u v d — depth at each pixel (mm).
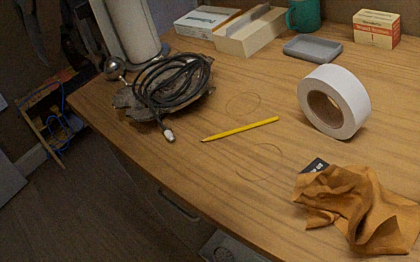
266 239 388
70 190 1249
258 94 641
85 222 1121
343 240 394
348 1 858
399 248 371
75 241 1028
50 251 949
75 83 1569
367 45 798
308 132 557
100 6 623
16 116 1200
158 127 549
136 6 659
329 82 481
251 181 465
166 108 565
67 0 1356
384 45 779
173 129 548
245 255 1079
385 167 497
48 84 1306
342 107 489
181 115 581
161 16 2091
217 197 435
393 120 584
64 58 1473
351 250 383
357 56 758
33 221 1043
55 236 1017
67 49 1406
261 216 416
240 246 1106
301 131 559
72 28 1494
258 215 417
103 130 529
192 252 1115
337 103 491
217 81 676
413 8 798
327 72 497
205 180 459
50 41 126
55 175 1307
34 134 1317
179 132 542
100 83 663
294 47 787
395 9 818
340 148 528
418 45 798
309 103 533
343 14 887
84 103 595
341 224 412
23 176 1197
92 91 635
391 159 511
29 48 1244
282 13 841
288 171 486
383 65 727
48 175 1296
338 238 397
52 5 118
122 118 563
